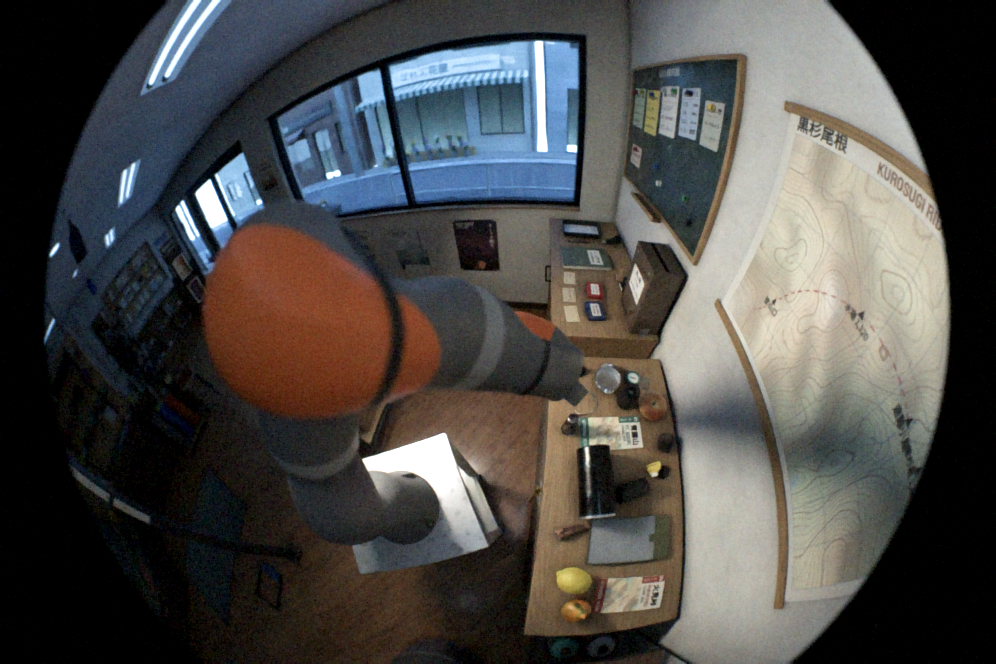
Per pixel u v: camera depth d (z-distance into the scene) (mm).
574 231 1500
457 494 647
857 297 115
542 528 548
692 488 510
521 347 317
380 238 2009
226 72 480
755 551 186
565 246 1394
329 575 840
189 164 1283
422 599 827
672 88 547
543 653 383
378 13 728
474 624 721
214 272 88
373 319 143
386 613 724
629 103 1034
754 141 306
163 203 1631
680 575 355
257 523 958
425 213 1800
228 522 857
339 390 129
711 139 458
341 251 148
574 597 389
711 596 212
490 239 1895
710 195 531
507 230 1822
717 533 328
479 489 1163
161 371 1311
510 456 1465
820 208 174
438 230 1896
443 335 210
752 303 404
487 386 317
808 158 167
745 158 357
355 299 136
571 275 1209
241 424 1539
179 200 1695
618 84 977
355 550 497
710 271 588
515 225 1783
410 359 174
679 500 525
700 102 448
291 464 196
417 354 181
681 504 514
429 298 204
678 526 469
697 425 580
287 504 1138
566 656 334
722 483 393
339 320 122
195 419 1318
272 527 977
